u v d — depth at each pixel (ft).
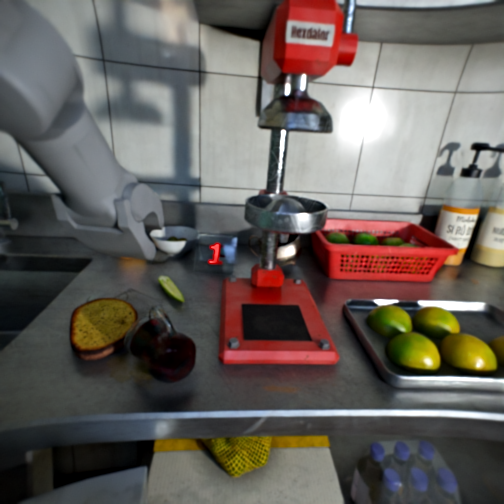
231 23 2.255
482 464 3.530
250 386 1.397
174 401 1.299
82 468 3.836
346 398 1.378
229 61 2.446
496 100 2.718
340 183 2.854
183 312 1.874
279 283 2.023
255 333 1.609
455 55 2.570
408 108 2.675
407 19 1.978
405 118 2.701
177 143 2.624
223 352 1.482
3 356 1.477
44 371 1.403
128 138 2.582
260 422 1.291
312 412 1.305
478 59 2.598
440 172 2.895
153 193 1.373
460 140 2.807
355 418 1.325
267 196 1.640
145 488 1.228
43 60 0.825
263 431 1.310
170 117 2.551
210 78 2.476
